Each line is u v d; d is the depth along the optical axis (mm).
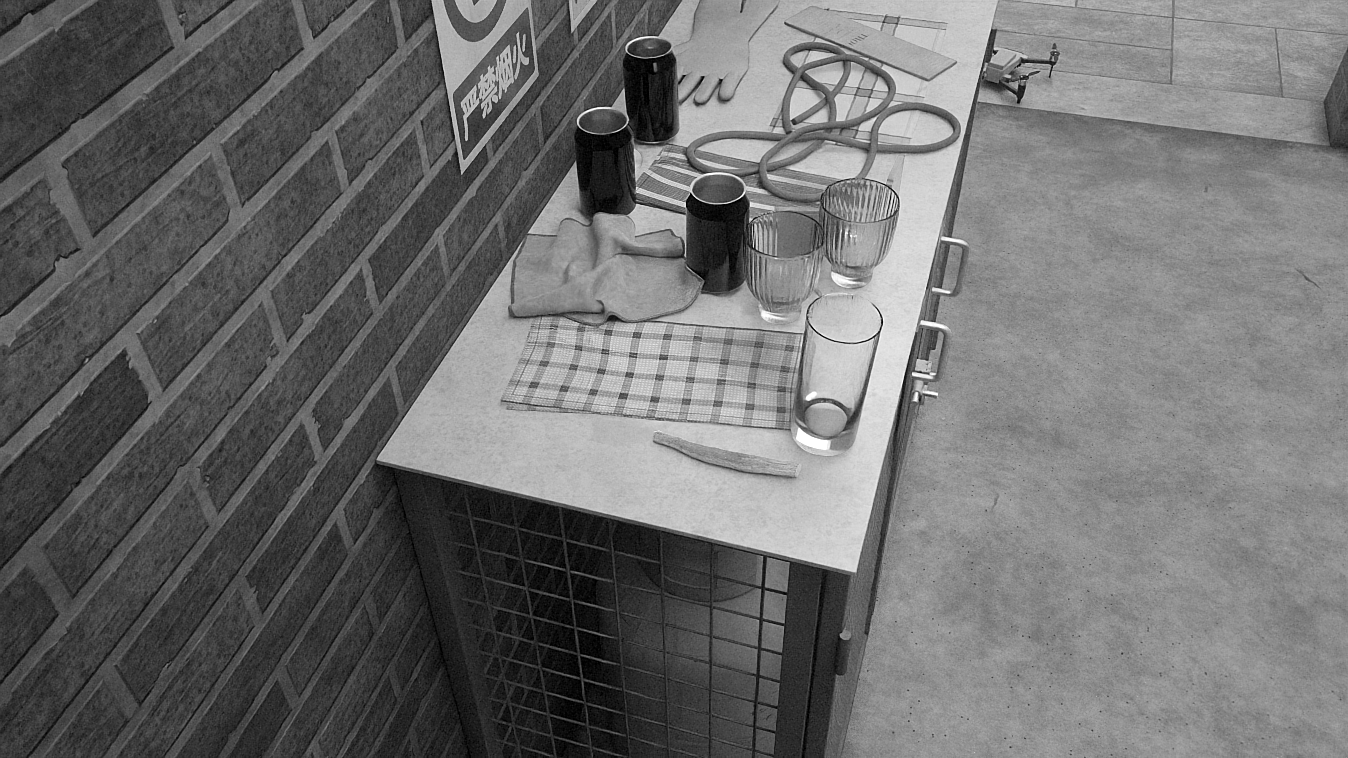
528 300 1211
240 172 807
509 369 1164
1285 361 2609
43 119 636
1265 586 2174
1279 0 3843
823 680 1140
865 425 1098
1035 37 3712
